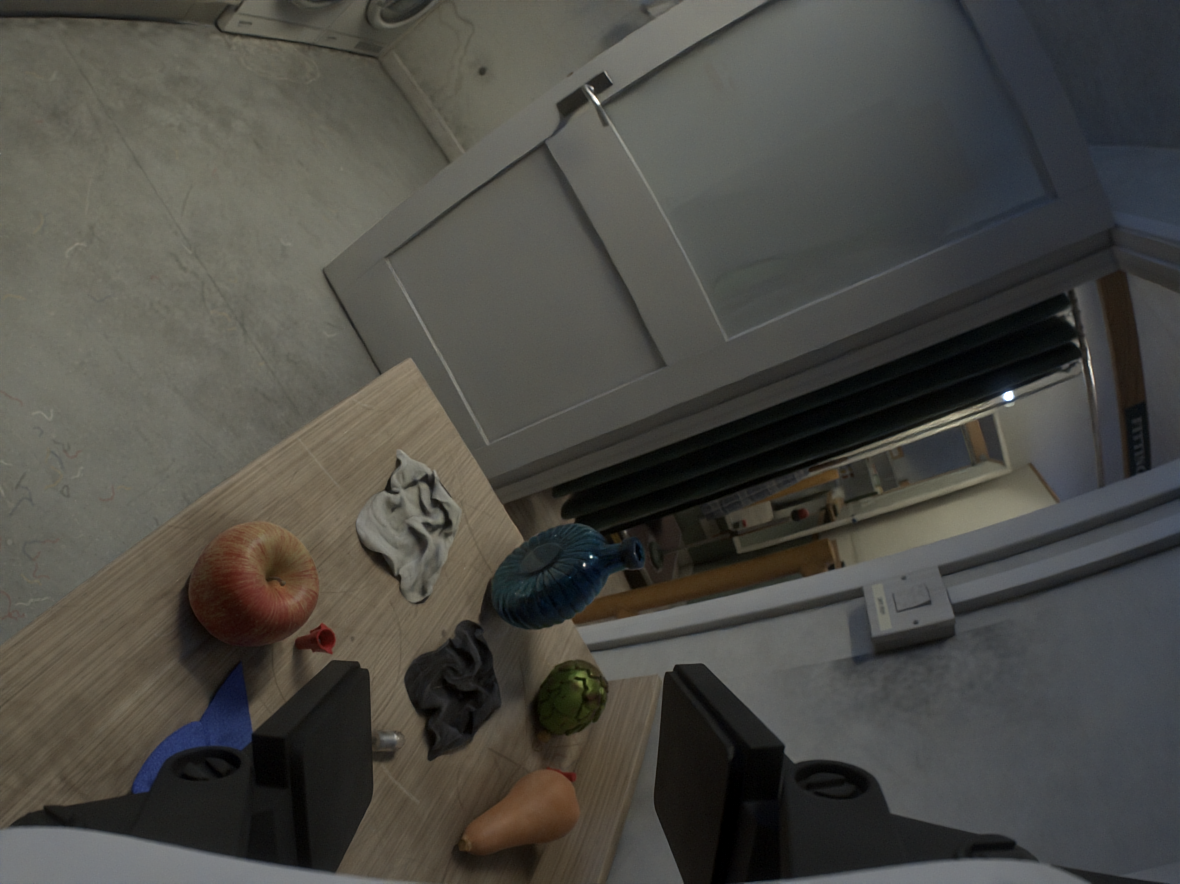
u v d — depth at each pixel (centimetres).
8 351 105.1
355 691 10.0
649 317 138.0
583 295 146.2
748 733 6.7
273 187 181.3
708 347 132.9
